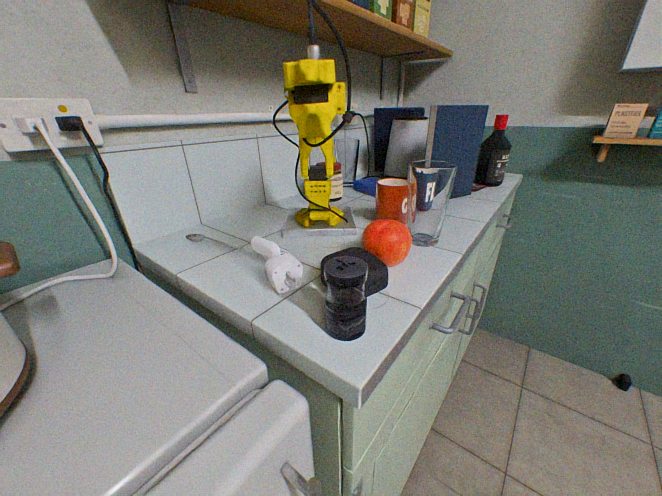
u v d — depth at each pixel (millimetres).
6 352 250
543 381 1218
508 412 1096
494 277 1371
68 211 491
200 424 250
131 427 241
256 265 494
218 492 204
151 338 337
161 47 535
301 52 796
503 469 922
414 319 366
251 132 737
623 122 867
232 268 486
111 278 463
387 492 589
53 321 367
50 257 488
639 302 1073
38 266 478
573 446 981
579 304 1196
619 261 1064
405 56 1107
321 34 771
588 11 883
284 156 832
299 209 721
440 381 806
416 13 967
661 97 859
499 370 1273
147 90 535
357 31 747
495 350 1379
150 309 387
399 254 450
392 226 452
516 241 1253
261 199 806
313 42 253
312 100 270
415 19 973
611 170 986
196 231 639
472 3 1044
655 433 1015
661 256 990
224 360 306
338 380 289
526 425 1050
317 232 600
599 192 1027
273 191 834
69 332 348
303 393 357
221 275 466
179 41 548
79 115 450
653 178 932
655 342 1088
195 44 579
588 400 1135
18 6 391
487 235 814
